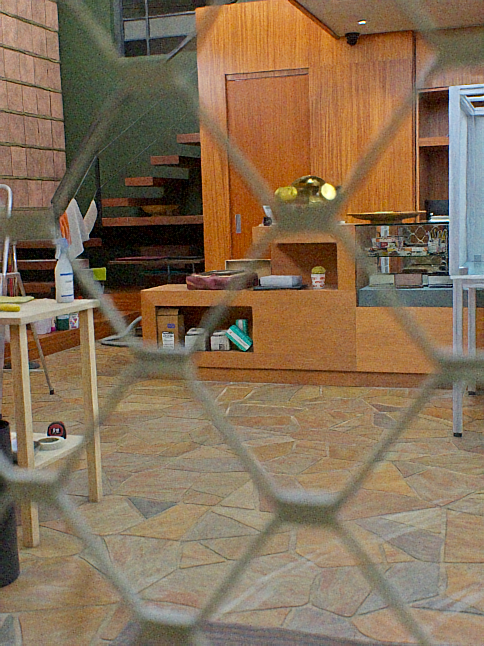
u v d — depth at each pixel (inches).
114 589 101.24
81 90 369.65
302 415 183.54
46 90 361.50
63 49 369.80
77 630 91.49
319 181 213.37
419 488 133.92
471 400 192.56
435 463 146.58
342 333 209.98
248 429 173.17
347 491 19.26
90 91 368.39
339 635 88.65
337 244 207.48
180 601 97.59
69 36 368.13
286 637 87.95
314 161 263.47
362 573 103.52
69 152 375.31
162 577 104.16
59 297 125.65
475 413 180.57
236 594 98.92
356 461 149.43
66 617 94.53
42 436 132.37
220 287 219.27
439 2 217.04
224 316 232.60
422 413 181.98
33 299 132.14
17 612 96.28
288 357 215.14
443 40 17.71
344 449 156.70
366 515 122.86
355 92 256.86
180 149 358.94
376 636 88.23
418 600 96.13
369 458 19.05
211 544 113.98
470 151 191.87
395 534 115.34
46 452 123.31
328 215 18.94
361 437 164.51
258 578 103.03
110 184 371.13
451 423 172.88
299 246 226.73
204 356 222.30
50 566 108.48
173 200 362.91
